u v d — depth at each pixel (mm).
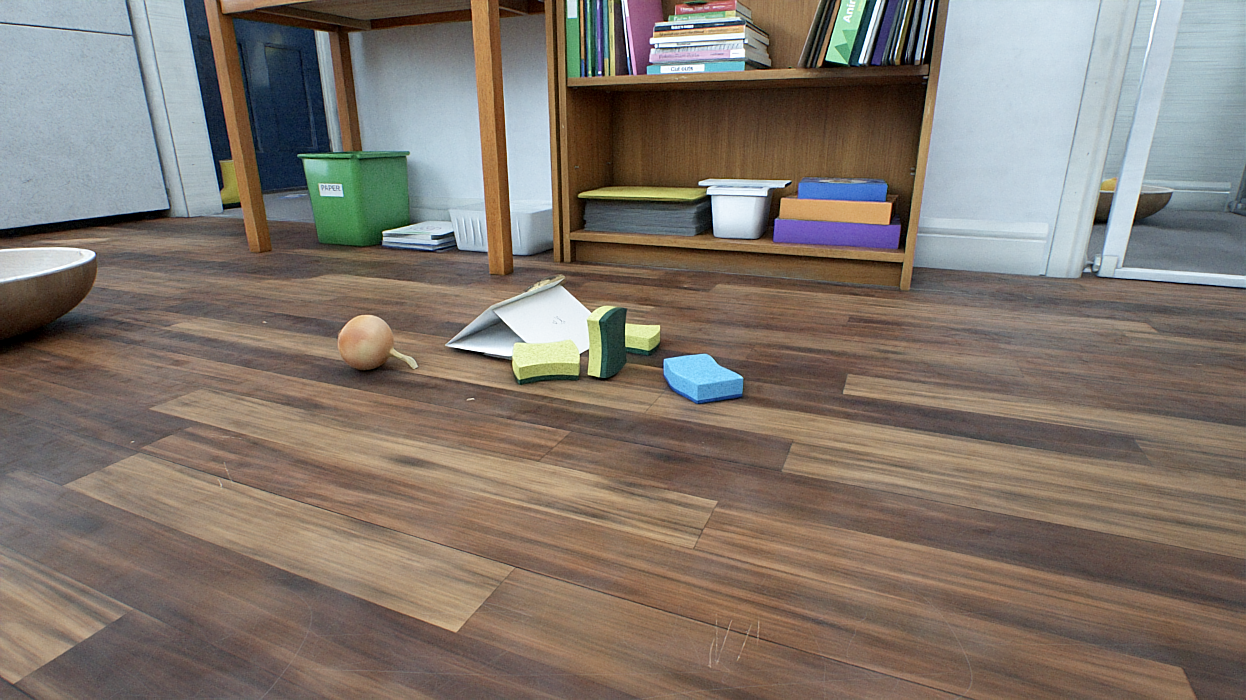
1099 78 1294
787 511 565
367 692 384
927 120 1212
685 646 418
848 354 953
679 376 805
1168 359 920
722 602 457
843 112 1509
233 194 2912
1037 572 482
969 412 756
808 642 420
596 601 459
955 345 988
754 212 1444
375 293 1334
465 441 697
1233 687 377
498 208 1435
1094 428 711
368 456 666
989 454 658
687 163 1697
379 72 2018
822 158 1559
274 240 2006
